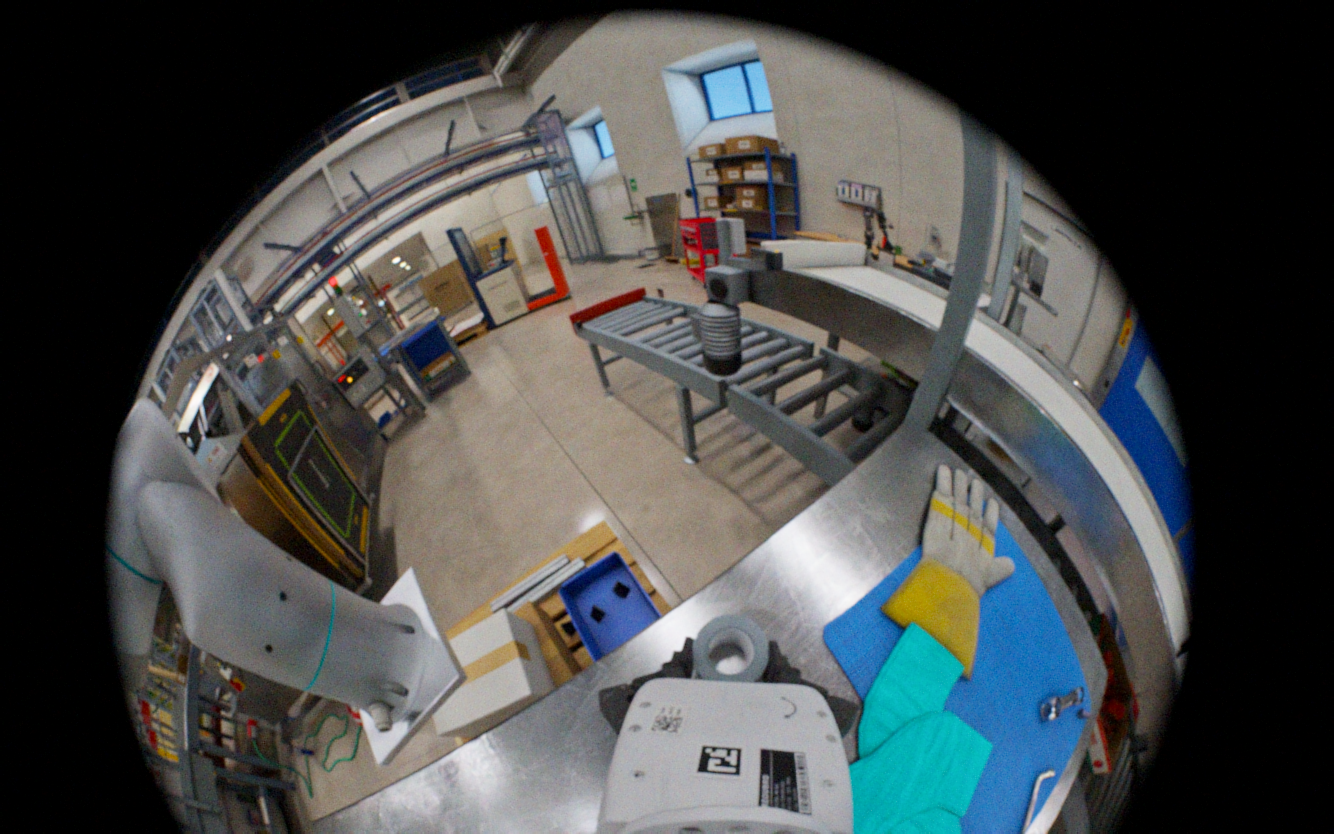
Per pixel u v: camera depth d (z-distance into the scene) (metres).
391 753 0.241
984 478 0.588
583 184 3.346
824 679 0.231
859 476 0.315
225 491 0.429
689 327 1.210
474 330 3.275
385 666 0.241
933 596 0.218
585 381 1.977
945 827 0.120
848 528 0.289
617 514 1.361
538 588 1.045
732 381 0.926
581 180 3.242
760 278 0.468
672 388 1.745
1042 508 0.886
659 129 1.565
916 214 0.897
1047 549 0.442
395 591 0.345
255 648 0.104
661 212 3.198
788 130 0.854
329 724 1.087
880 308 0.317
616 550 1.106
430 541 1.541
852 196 1.198
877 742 0.186
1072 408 0.181
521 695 0.641
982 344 0.289
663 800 0.079
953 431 0.649
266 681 0.598
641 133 1.743
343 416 1.666
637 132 1.743
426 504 1.714
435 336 2.483
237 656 0.087
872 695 0.206
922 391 0.327
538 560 1.326
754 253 0.443
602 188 3.361
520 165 2.451
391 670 0.247
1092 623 0.239
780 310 0.496
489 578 1.333
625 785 0.088
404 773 0.934
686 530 1.261
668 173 2.359
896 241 1.326
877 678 0.213
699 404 1.627
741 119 1.102
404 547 1.577
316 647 0.165
